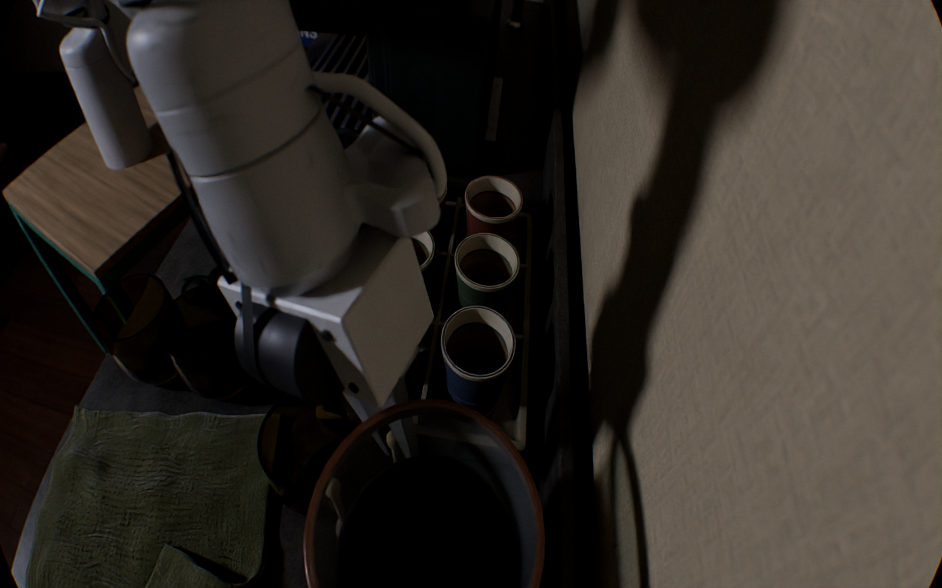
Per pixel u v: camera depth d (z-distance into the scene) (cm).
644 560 24.7
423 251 51.6
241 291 22.7
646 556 24.5
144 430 42.9
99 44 61.6
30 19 215.1
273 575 37.6
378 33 57.6
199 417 44.3
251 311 22.6
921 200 9.8
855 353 11.8
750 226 18.2
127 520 38.0
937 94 9.1
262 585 37.1
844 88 13.0
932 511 8.3
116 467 40.7
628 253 34.5
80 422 42.7
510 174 72.9
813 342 13.7
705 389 20.6
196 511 39.1
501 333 44.3
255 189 18.5
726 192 20.5
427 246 50.4
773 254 16.4
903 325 10.2
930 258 9.4
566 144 71.9
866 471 10.8
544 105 83.1
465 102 62.6
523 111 84.5
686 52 26.6
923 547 8.3
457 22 55.6
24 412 126.4
